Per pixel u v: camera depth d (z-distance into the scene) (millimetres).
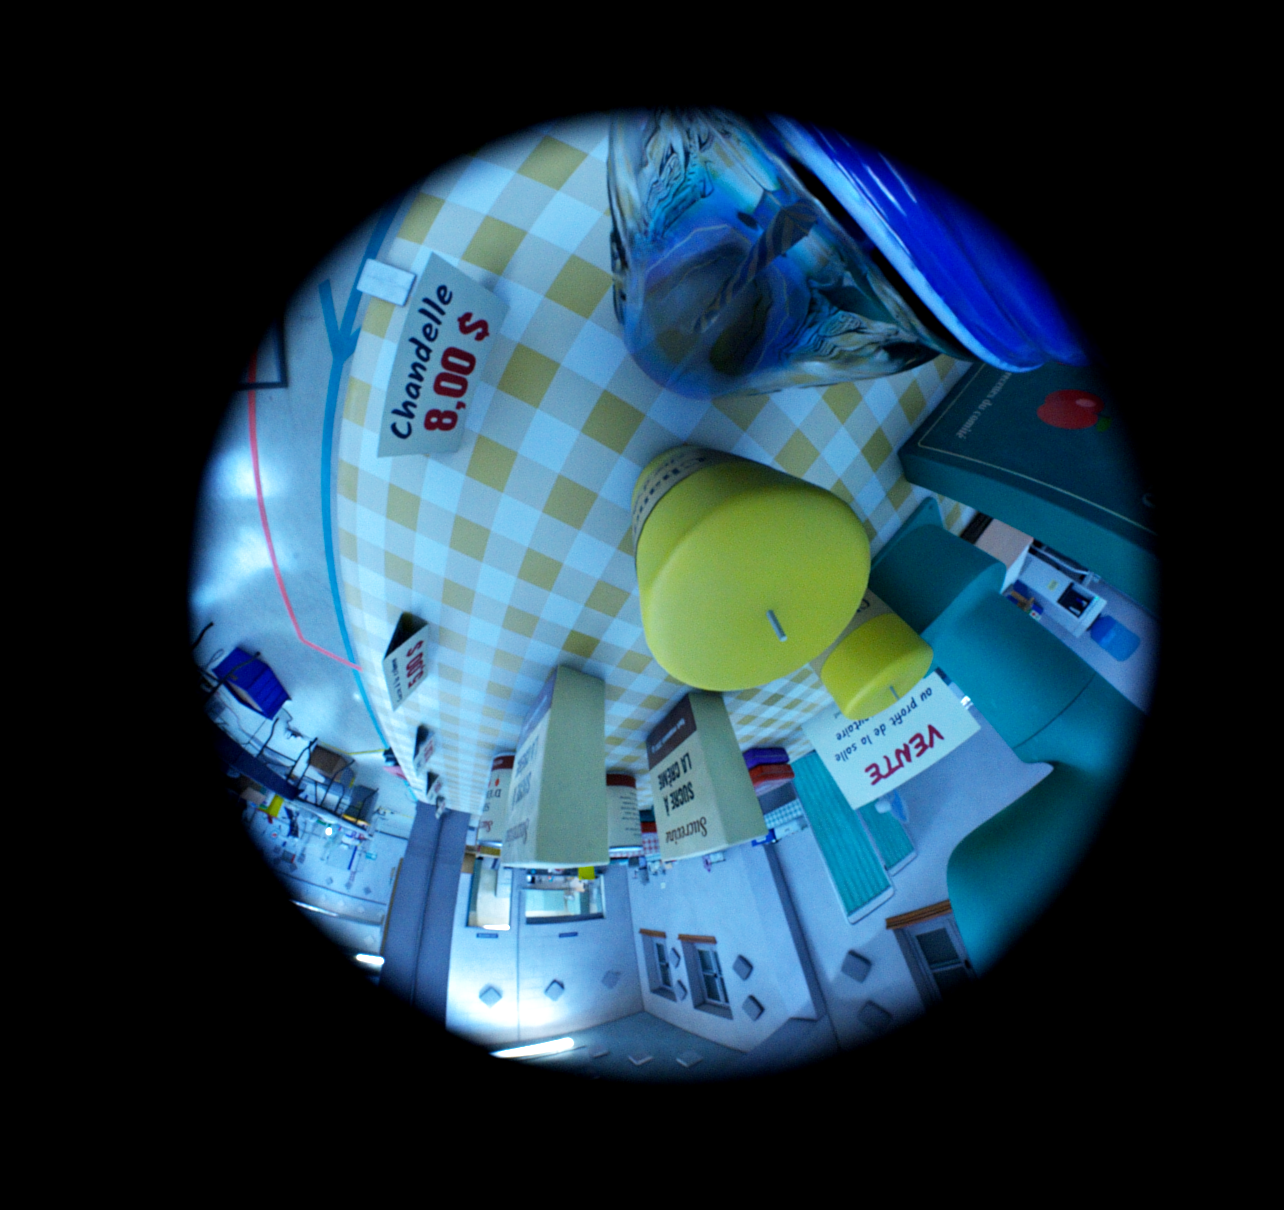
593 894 5211
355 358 58
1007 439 78
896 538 182
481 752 277
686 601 54
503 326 76
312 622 767
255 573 516
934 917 1045
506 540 136
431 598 145
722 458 74
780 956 1629
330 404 387
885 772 267
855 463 144
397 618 147
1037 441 63
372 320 51
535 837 99
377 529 110
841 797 1734
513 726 247
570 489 128
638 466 128
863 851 1336
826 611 67
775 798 3167
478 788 365
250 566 488
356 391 67
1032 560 1375
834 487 152
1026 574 1410
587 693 197
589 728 174
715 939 2434
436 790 320
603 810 133
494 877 5307
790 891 2237
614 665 212
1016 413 74
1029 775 1047
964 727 214
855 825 1520
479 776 329
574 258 64
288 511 484
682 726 240
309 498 504
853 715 125
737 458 73
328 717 1214
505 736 258
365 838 2257
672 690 247
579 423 110
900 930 1199
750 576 56
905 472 149
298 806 954
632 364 99
